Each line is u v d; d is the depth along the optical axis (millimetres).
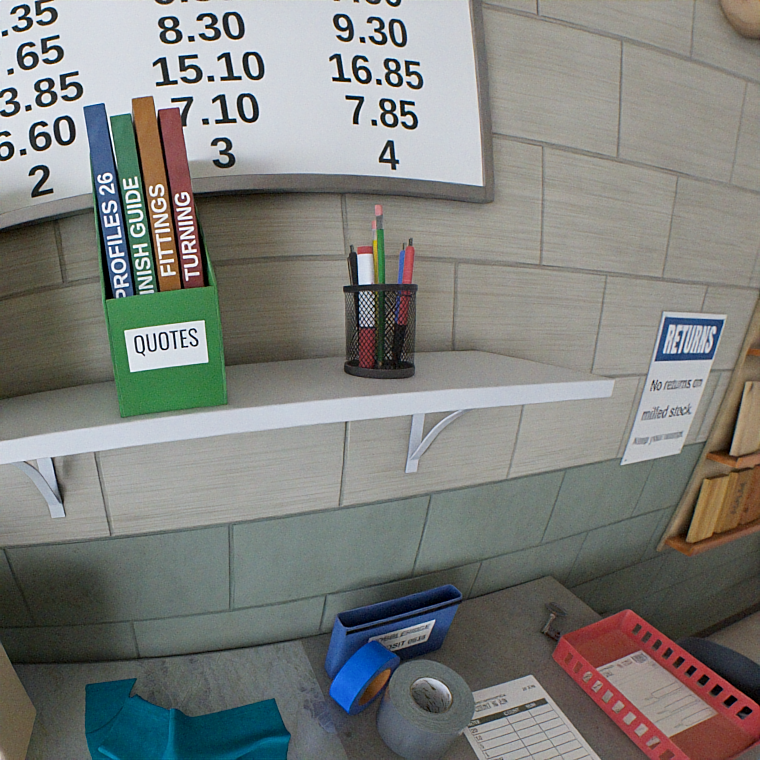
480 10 248
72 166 397
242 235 443
